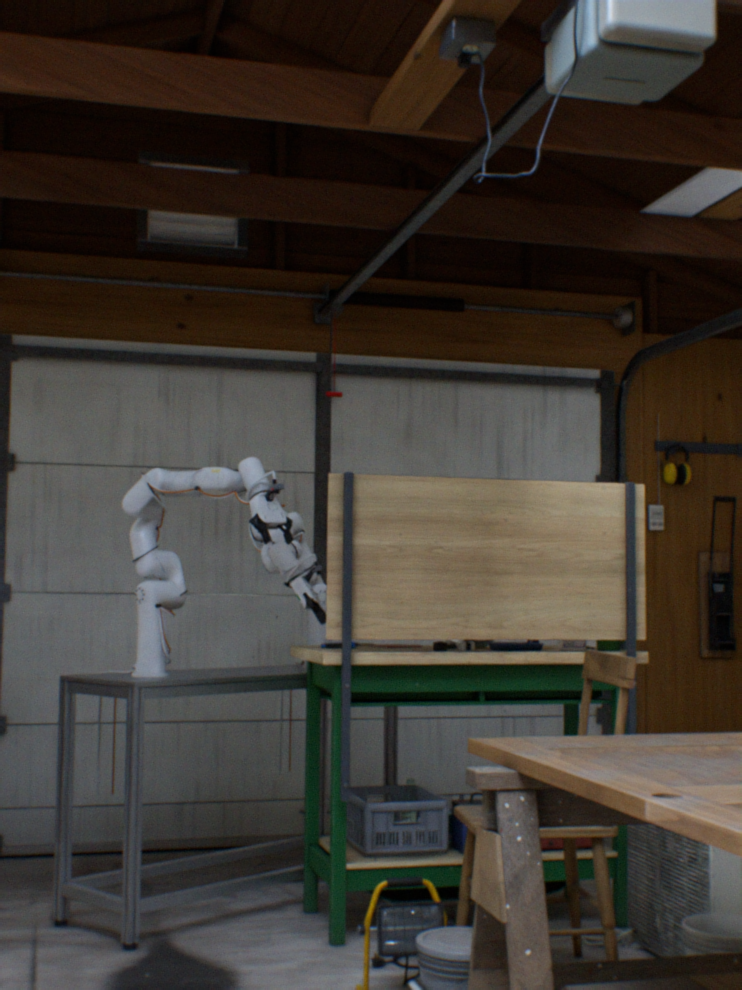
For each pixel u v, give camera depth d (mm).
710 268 5989
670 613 5867
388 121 3326
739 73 4358
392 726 4612
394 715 4631
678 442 5937
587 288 5987
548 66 2713
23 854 5010
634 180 5377
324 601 4608
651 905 3739
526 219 4413
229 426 5353
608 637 4049
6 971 3512
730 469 6004
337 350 5552
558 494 4042
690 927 3284
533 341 5794
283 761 5304
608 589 4061
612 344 5895
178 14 5092
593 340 5872
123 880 3756
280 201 4190
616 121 3547
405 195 4305
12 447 5119
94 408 5214
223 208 4139
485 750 2869
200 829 5196
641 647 5817
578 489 4061
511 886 2601
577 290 5973
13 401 5134
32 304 5231
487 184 5797
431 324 5673
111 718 5138
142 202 4072
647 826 3774
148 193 4079
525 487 4015
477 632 3937
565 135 3503
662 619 5854
